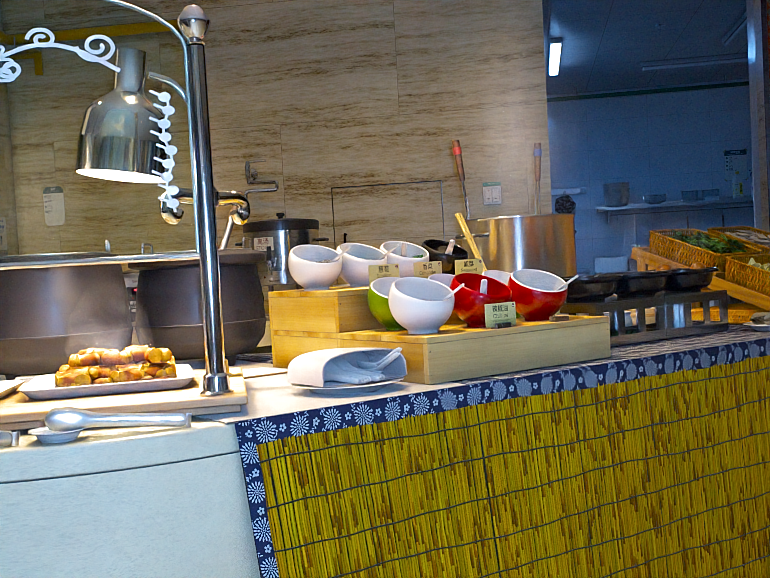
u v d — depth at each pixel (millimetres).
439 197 4767
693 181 9890
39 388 1885
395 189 4799
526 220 2775
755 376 2474
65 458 1506
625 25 7139
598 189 10035
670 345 2464
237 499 1627
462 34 4719
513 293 2234
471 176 4739
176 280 2468
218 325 1706
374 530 1766
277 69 4865
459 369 1996
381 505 1780
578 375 2095
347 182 4834
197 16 1674
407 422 1826
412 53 4760
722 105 9819
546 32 6875
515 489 1977
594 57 8258
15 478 1491
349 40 4804
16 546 1493
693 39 7772
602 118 10002
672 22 7135
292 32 4846
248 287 2544
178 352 2485
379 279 2236
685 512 2283
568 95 10044
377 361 2026
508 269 2789
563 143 10071
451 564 1867
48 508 1501
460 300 2117
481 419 1936
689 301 2690
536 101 4678
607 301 2519
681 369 2305
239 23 4886
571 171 10070
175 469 1569
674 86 9882
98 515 1522
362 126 4811
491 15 4695
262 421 1646
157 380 1808
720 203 9664
